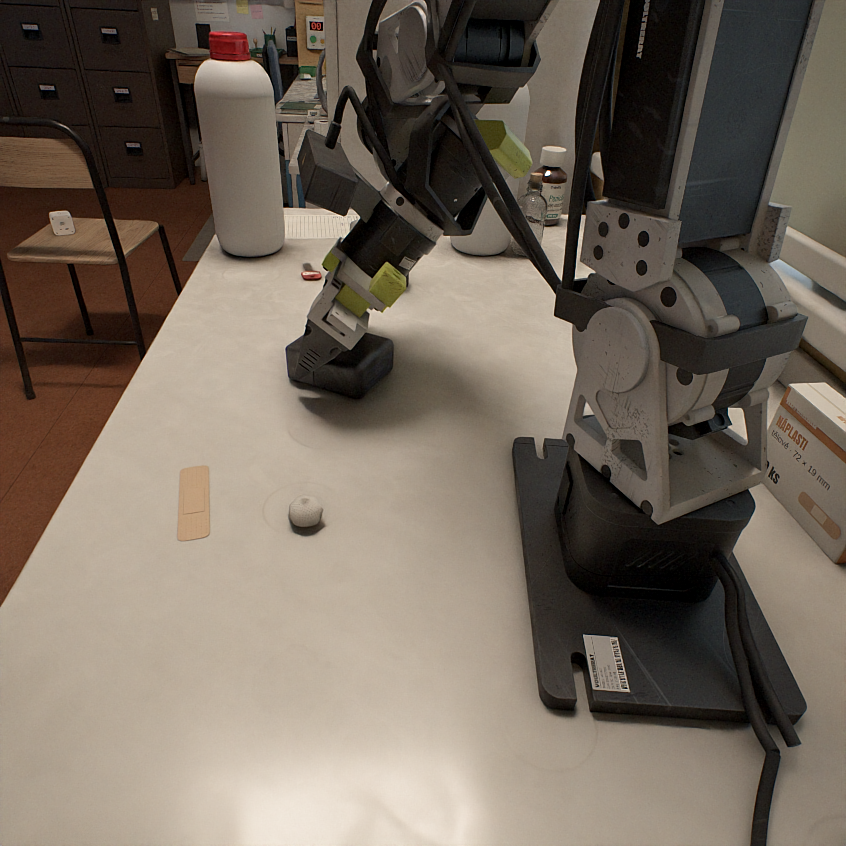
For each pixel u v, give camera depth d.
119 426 0.465
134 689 0.295
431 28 0.365
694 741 0.288
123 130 3.771
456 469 0.443
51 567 0.352
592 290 0.306
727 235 0.278
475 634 0.330
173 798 0.256
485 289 0.716
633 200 0.263
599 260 0.287
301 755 0.273
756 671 0.293
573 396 0.328
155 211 3.608
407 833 0.250
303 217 0.900
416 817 0.255
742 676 0.292
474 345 0.600
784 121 0.261
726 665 0.309
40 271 2.813
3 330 2.342
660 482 0.286
